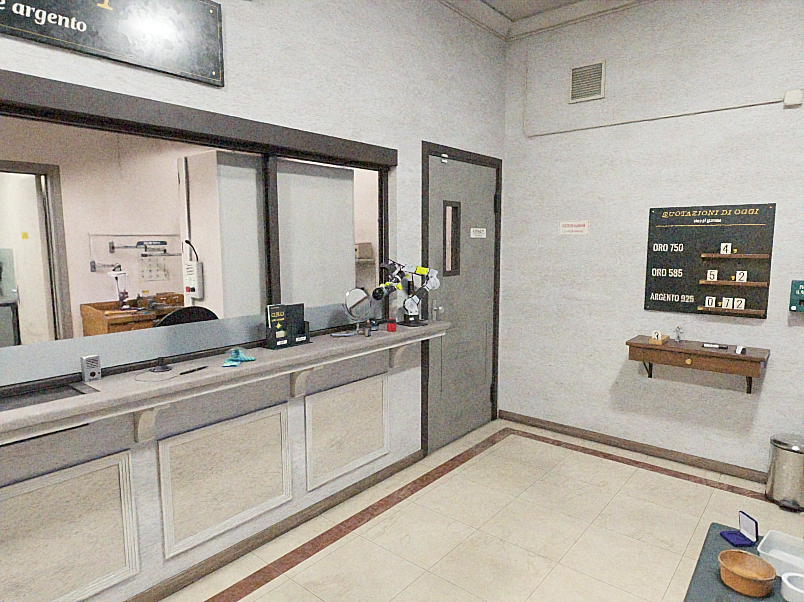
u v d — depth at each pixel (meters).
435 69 3.386
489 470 3.412
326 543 2.597
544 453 3.680
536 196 4.016
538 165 3.981
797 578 1.565
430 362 3.597
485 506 2.952
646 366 3.483
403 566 2.413
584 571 2.372
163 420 2.152
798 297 2.957
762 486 3.180
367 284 5.284
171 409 2.175
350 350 2.635
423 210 3.390
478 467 3.457
